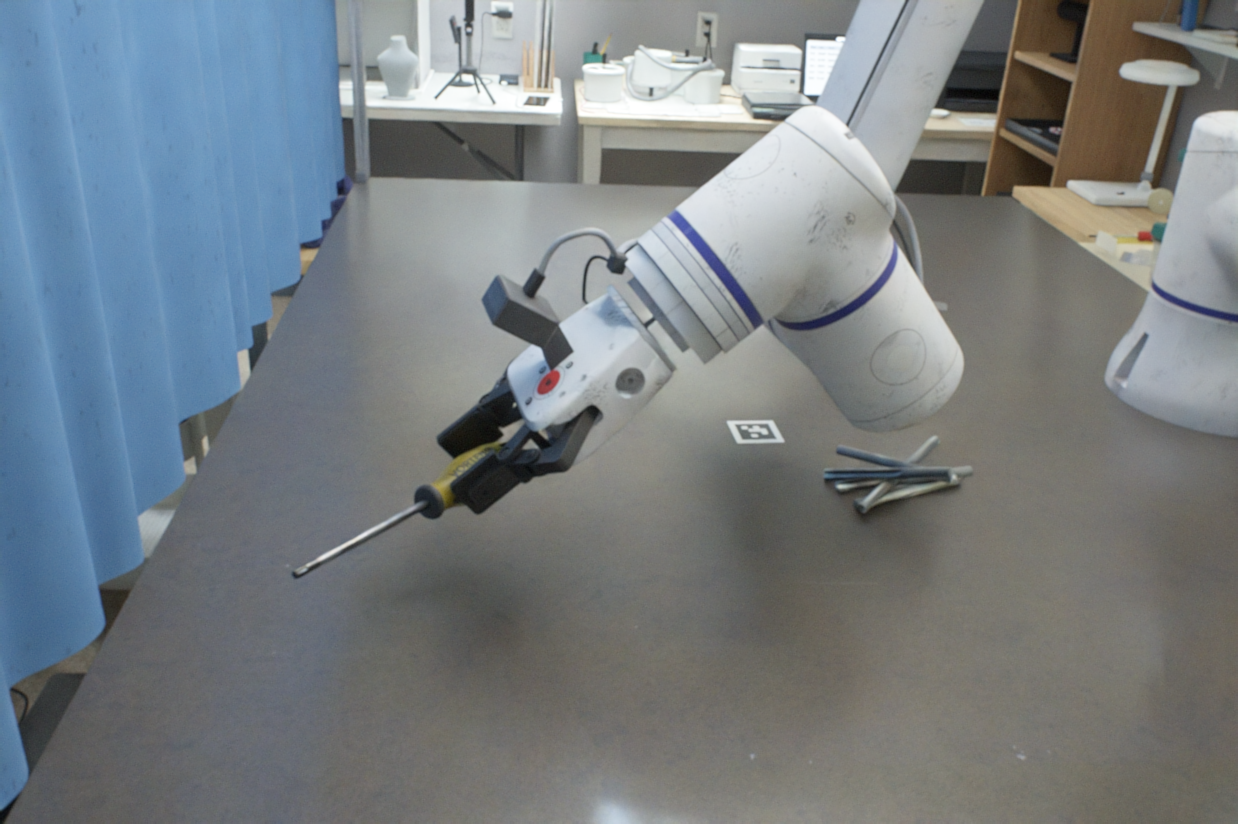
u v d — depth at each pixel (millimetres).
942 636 789
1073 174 2973
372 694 705
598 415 754
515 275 1441
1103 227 2620
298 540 860
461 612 787
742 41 3878
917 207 1845
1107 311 1426
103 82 760
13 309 631
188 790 626
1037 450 1060
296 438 1010
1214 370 1103
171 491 913
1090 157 2955
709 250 729
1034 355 1278
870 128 860
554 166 4030
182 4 928
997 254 1627
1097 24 2808
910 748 685
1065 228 2652
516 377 797
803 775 660
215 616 769
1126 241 2520
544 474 744
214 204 1012
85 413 746
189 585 800
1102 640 794
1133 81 2875
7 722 604
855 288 755
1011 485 995
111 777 632
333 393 1098
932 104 873
